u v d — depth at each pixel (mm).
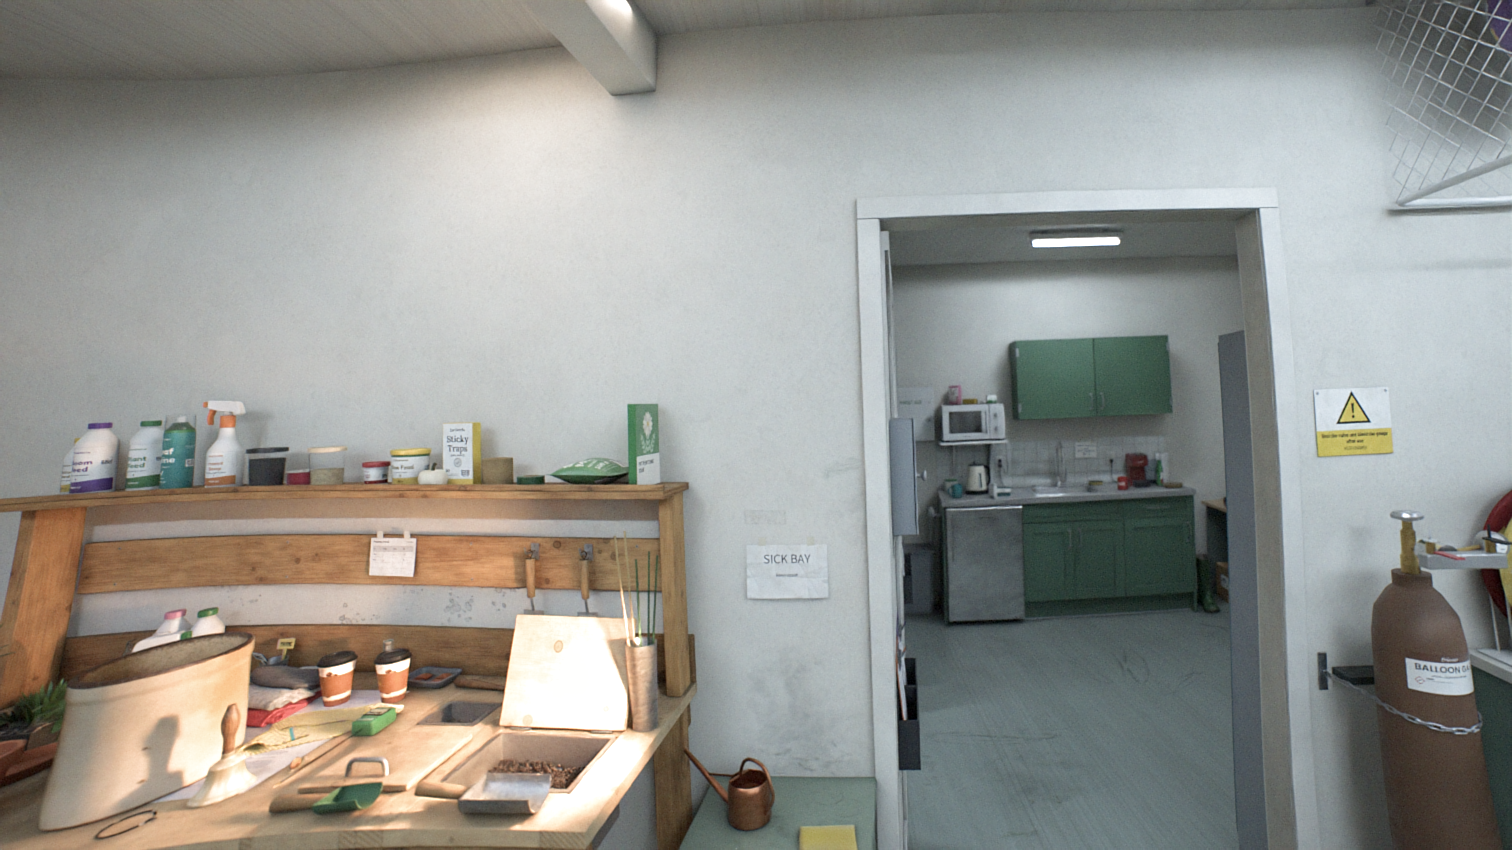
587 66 1733
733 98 1897
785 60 1898
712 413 1827
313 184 1954
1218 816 2365
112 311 1955
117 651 1841
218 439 1774
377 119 1959
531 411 1856
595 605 1802
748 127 1887
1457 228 1757
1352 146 1792
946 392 5472
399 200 1932
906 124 1864
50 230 1985
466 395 1870
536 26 1825
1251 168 1802
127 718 1249
